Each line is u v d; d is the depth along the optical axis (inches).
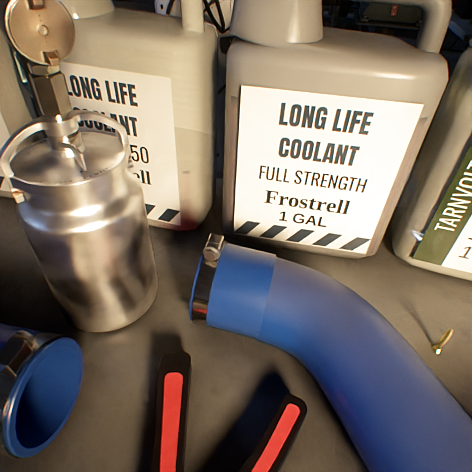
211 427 10.71
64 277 10.95
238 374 11.99
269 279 11.26
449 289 15.16
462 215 13.64
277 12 11.02
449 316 14.11
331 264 15.99
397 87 11.22
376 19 61.55
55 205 9.67
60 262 10.52
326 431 10.76
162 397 10.51
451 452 7.81
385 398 8.83
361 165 13.07
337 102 11.81
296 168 13.63
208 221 17.89
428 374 9.25
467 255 14.61
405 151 12.44
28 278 14.71
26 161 10.03
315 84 11.59
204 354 12.48
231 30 11.97
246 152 13.58
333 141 12.68
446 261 15.09
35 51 7.61
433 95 11.43
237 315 11.31
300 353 10.99
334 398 9.96
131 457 10.04
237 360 12.36
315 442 10.52
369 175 13.26
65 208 9.73
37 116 11.40
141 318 13.48
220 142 33.31
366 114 11.88
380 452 8.57
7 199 18.59
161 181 15.26
